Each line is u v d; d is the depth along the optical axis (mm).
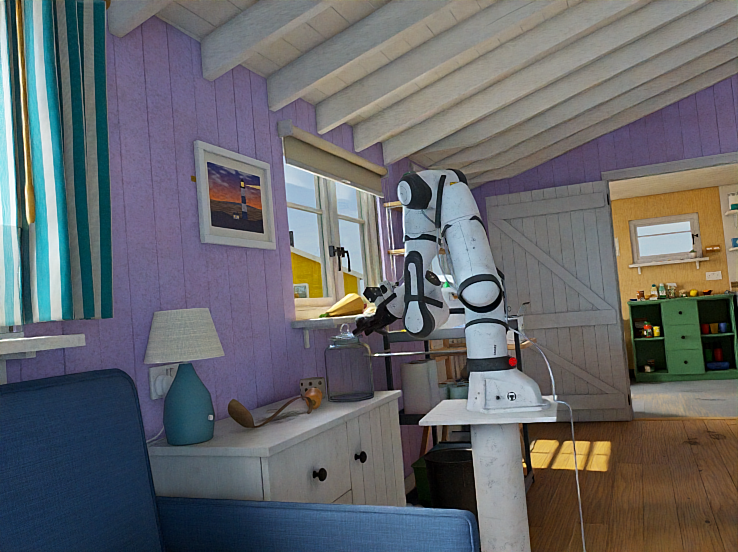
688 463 3551
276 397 2299
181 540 1458
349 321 2506
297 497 1603
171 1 1679
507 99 3295
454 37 2580
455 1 2176
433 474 2386
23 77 1272
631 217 7151
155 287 1778
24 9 1315
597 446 4112
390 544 1260
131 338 1677
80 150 1343
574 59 3168
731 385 6033
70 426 1263
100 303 1389
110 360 1605
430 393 2777
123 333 1654
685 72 4059
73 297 1335
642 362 7069
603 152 4922
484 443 1697
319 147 2739
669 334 6591
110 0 1543
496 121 3720
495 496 1682
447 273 4785
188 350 1573
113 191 1670
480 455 1707
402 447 3401
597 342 4874
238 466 1526
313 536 1328
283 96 2425
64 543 1195
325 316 2561
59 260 1280
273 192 2420
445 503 2365
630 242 7151
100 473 1305
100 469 1306
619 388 4813
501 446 1684
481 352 1713
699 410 4987
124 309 1665
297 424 1766
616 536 2590
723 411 4872
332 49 2346
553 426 4856
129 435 1406
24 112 1268
